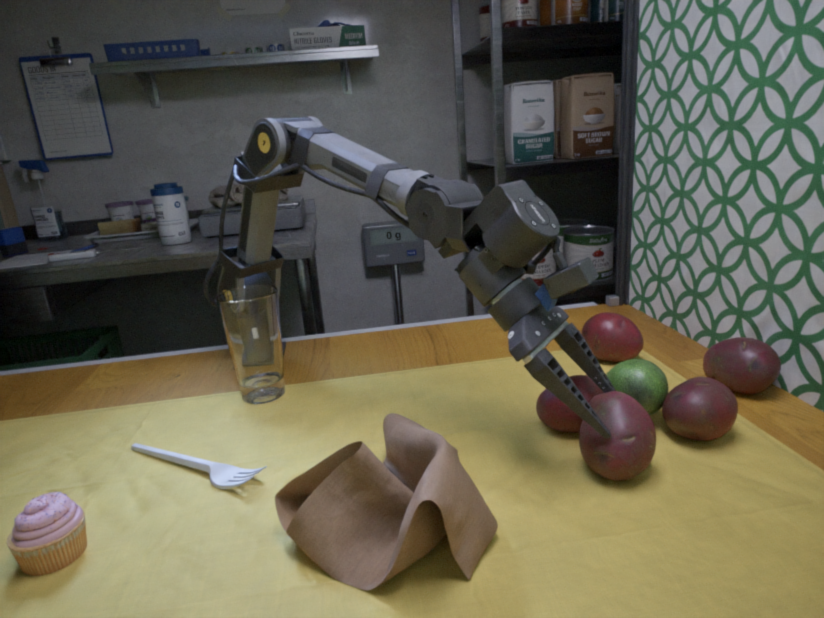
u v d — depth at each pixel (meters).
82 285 1.633
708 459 0.593
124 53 1.811
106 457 0.694
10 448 0.736
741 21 0.727
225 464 0.639
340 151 0.683
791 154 0.672
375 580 0.464
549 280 0.559
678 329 0.946
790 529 0.487
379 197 0.663
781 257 0.705
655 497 0.541
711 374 0.736
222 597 0.463
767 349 0.696
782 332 0.717
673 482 0.561
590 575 0.455
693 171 0.859
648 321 1.006
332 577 0.475
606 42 1.924
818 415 0.661
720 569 0.450
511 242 0.551
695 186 0.858
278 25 1.893
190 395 0.854
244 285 0.906
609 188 2.206
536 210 0.558
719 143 0.794
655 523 0.507
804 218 0.663
